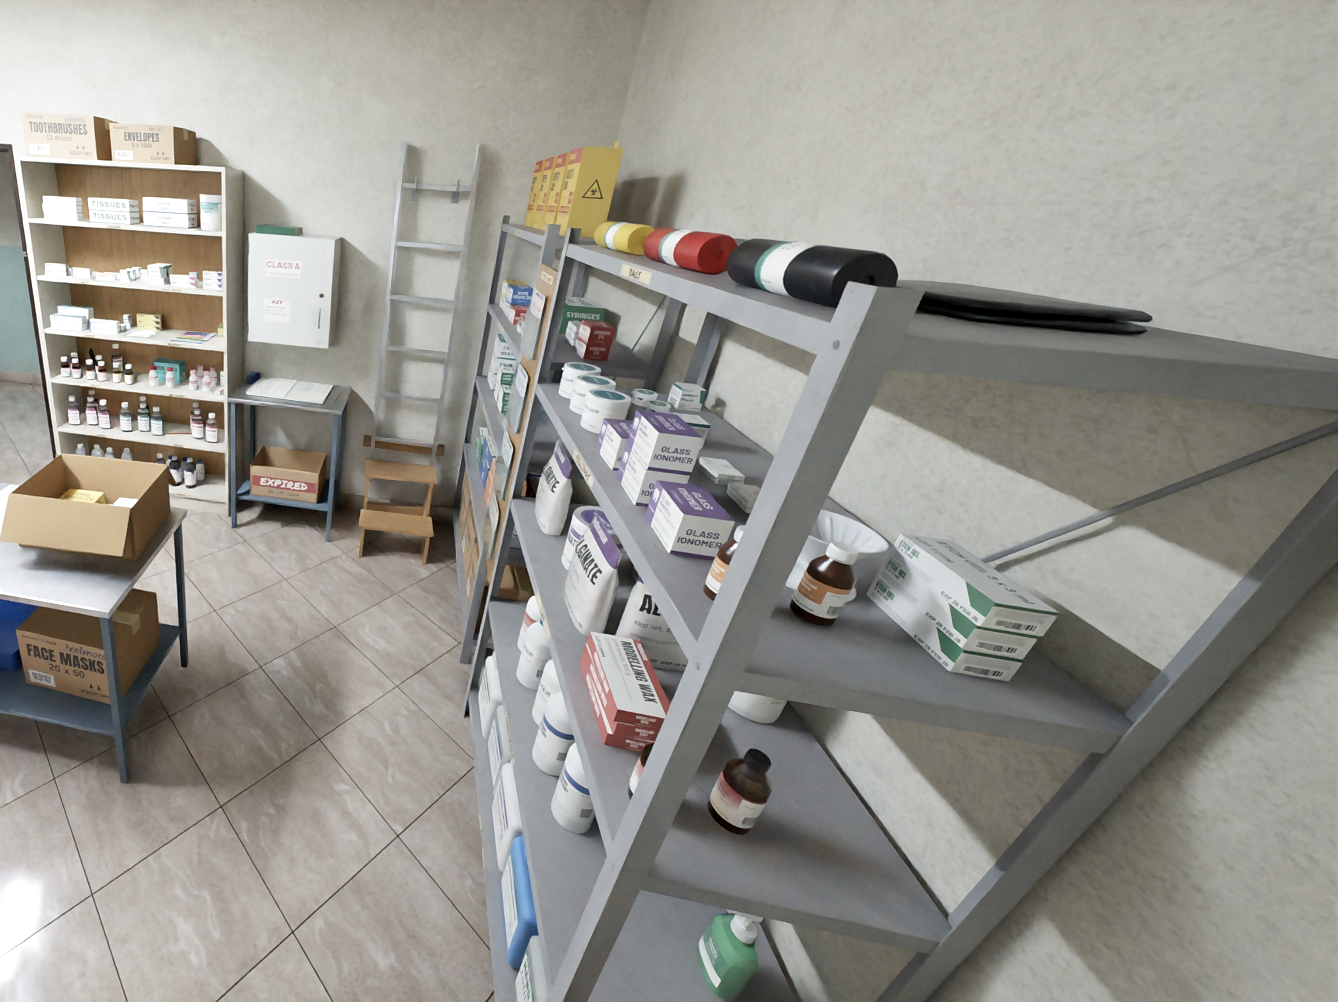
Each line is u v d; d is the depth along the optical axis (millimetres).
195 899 1541
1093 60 721
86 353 3419
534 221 2393
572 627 1235
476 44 2502
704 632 648
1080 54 737
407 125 2670
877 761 903
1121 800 611
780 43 1396
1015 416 762
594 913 840
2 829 1678
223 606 2626
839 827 858
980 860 740
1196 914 548
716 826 849
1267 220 556
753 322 631
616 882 788
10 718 2023
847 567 678
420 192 2770
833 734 993
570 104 2524
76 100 2895
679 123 1916
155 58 2755
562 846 1193
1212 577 564
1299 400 445
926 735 830
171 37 2708
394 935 1491
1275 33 566
